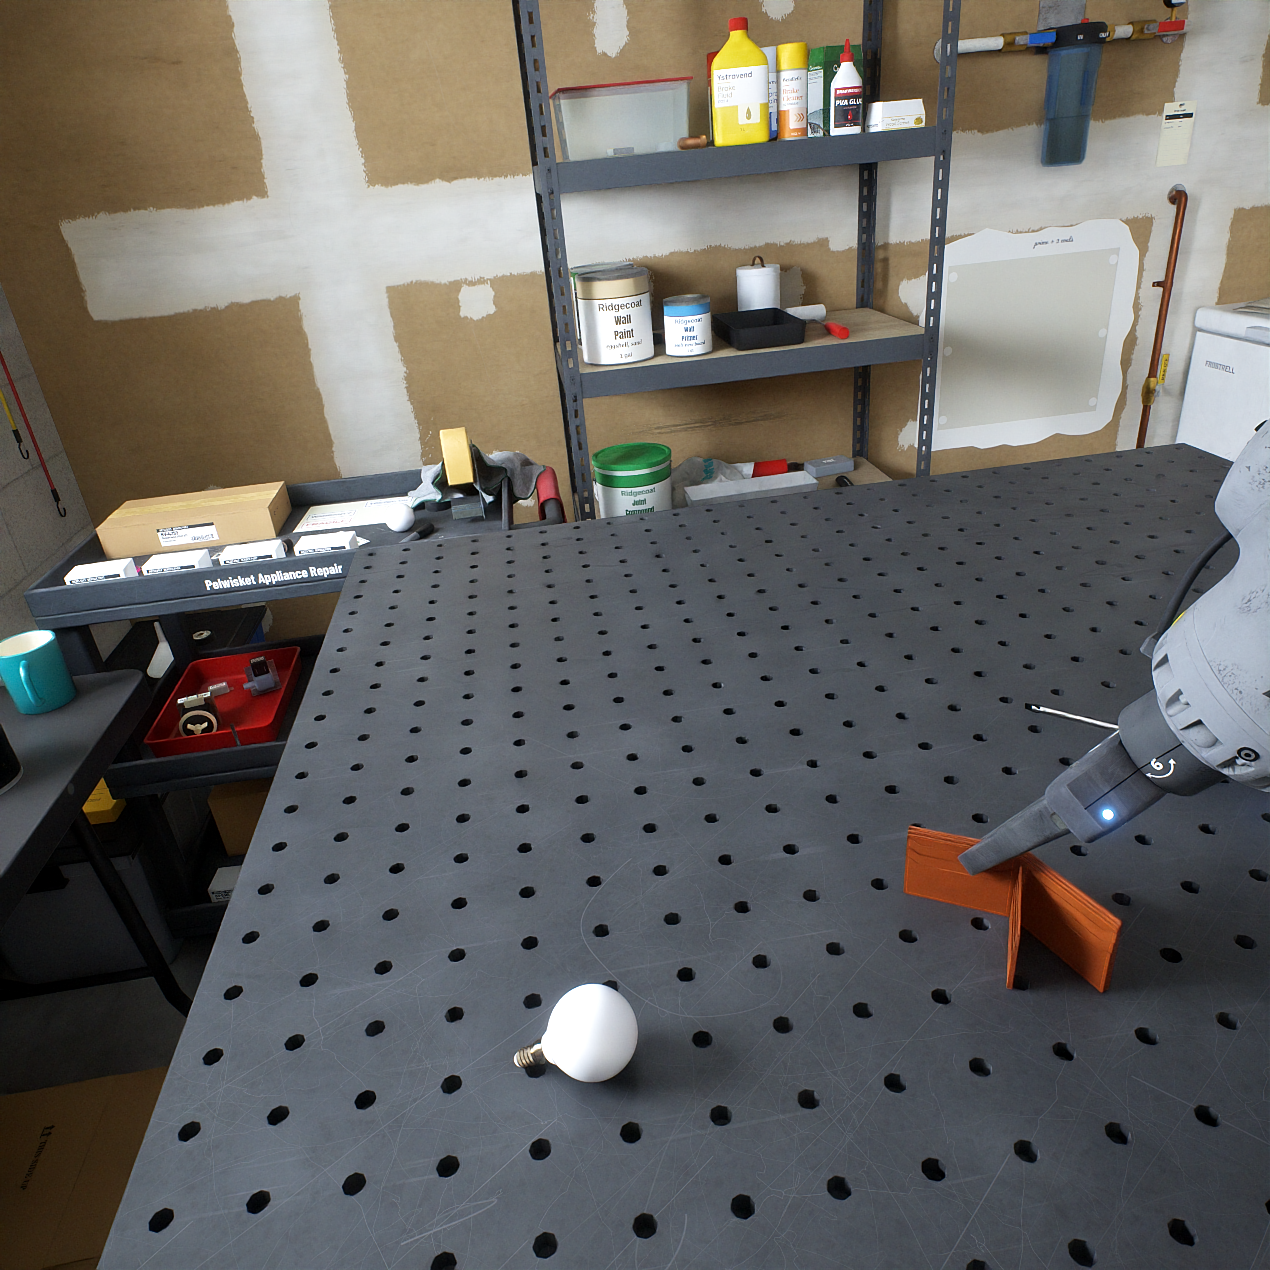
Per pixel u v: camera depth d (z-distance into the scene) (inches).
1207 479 50.91
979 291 100.46
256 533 65.44
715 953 23.76
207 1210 18.87
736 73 73.43
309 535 65.65
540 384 98.90
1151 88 93.54
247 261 89.90
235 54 82.32
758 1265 17.02
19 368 89.22
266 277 90.76
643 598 43.50
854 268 97.72
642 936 24.50
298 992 23.82
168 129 84.20
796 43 73.33
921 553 45.33
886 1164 18.48
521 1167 19.10
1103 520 47.03
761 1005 22.19
